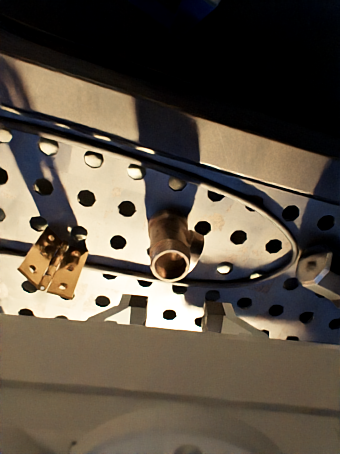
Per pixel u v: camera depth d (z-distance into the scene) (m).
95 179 0.312
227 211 0.332
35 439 0.072
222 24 0.993
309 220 0.340
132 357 0.112
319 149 0.323
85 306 0.382
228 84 1.069
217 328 0.168
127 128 0.291
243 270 0.366
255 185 0.320
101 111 0.284
